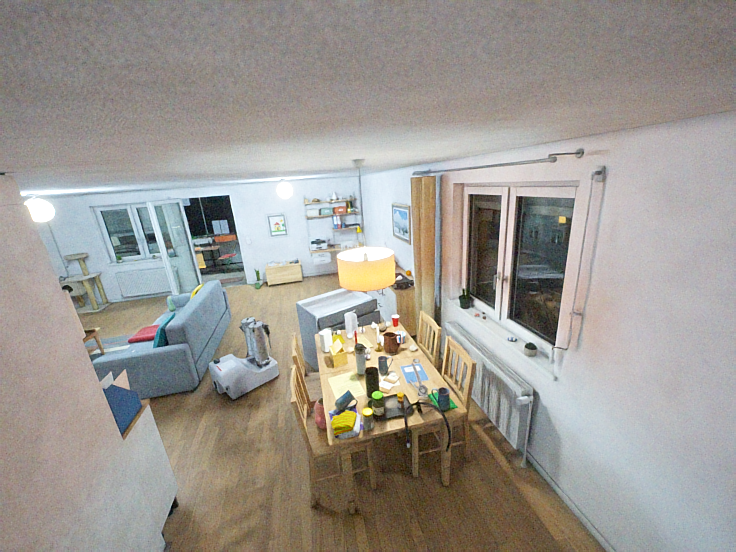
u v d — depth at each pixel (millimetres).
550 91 587
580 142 1592
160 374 3255
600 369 1658
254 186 6709
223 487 2323
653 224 1314
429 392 2108
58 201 5976
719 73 549
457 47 351
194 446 2721
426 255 3239
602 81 544
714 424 1201
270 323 5086
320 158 1695
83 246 6287
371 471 2168
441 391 1960
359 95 516
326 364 2526
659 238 1299
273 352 4180
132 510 1696
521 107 718
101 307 6361
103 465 1528
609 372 1608
